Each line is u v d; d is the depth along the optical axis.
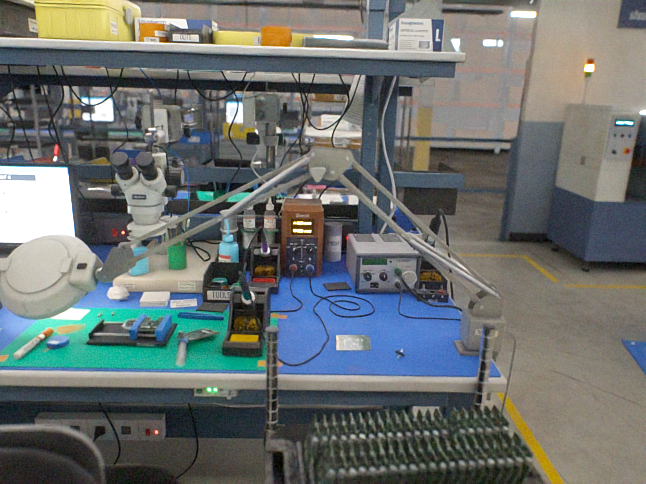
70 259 1.213
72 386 1.088
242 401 1.148
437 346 1.242
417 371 1.128
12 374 1.077
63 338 1.193
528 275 4.418
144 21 1.597
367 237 1.697
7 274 1.204
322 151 1.101
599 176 4.289
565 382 2.778
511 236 5.406
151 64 1.449
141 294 1.495
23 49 1.431
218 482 2.001
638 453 2.238
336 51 1.430
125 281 1.489
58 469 0.651
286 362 1.148
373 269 1.534
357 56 1.435
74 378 1.081
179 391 1.138
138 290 1.497
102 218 1.893
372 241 1.653
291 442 0.972
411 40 1.449
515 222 5.370
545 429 2.380
